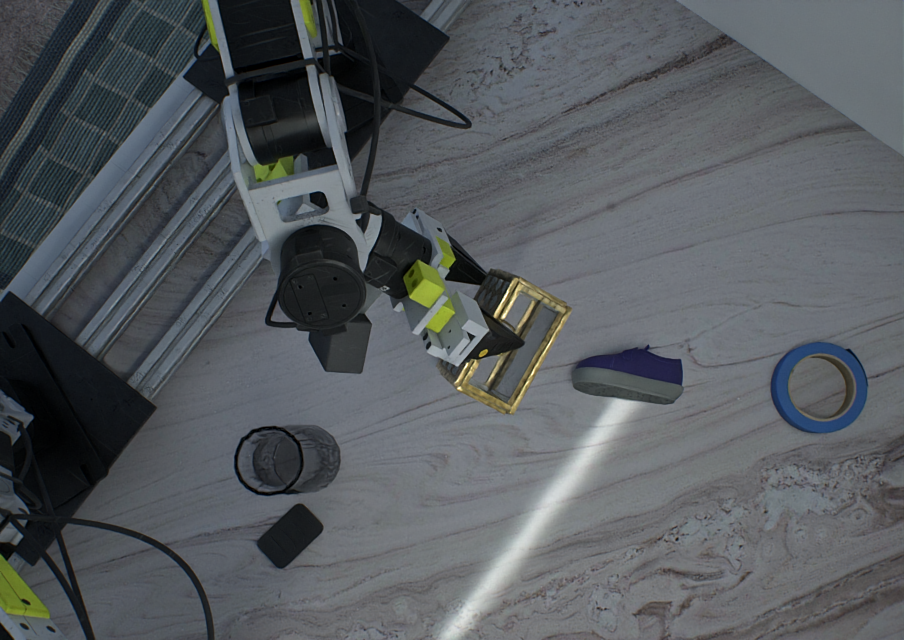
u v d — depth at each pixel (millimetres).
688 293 1124
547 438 1108
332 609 1091
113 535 1109
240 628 1091
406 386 1121
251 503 1109
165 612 1096
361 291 678
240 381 1127
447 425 1113
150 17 1961
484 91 1163
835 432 1098
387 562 1095
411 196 1149
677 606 1079
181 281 1145
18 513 756
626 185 1143
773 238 1129
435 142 1157
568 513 1096
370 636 1085
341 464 1111
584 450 1105
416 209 865
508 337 777
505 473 1104
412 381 1121
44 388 1087
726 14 1124
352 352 775
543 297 810
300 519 1094
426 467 1108
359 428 1116
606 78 1161
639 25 1168
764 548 1084
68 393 1095
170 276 1146
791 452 1097
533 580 1088
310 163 1121
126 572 1103
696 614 1077
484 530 1097
